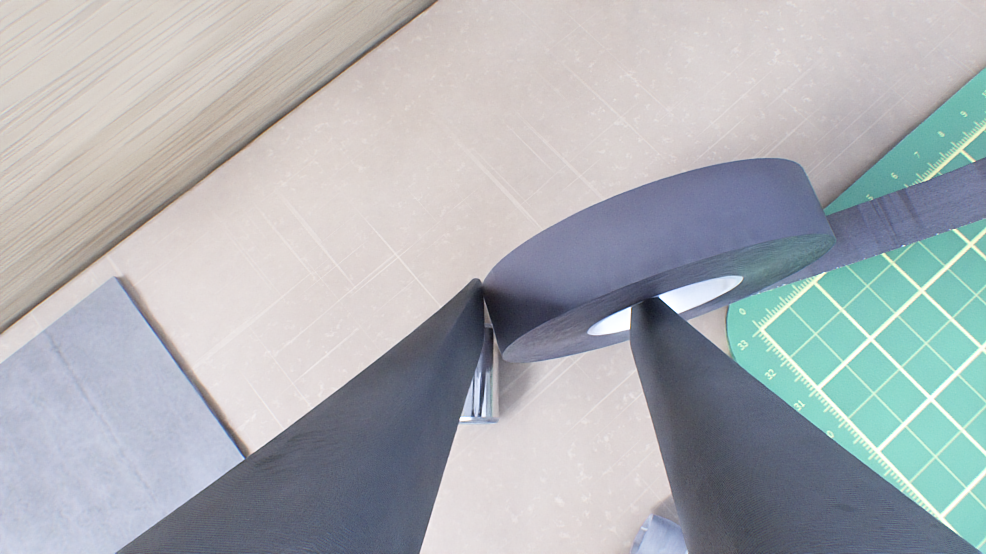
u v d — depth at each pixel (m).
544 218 0.230
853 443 0.202
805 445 0.084
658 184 0.134
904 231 0.204
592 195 0.232
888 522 0.068
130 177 0.219
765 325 0.214
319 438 0.087
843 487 0.075
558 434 0.210
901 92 0.238
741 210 0.133
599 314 0.154
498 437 0.210
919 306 0.213
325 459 0.082
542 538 0.201
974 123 0.230
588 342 0.193
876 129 0.235
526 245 0.146
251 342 0.222
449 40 0.252
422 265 0.227
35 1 0.155
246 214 0.235
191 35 0.193
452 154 0.239
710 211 0.132
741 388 0.102
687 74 0.244
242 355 0.221
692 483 0.092
